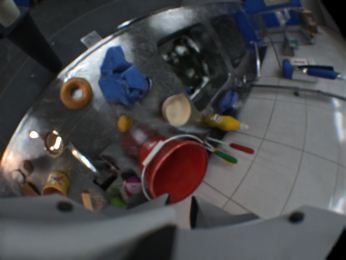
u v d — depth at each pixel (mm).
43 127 307
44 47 445
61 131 339
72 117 348
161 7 1133
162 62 439
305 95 283
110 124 410
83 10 779
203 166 414
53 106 311
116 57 330
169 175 509
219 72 701
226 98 604
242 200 309
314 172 142
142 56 400
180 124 465
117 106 407
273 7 671
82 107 341
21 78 703
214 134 504
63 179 333
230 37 731
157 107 473
